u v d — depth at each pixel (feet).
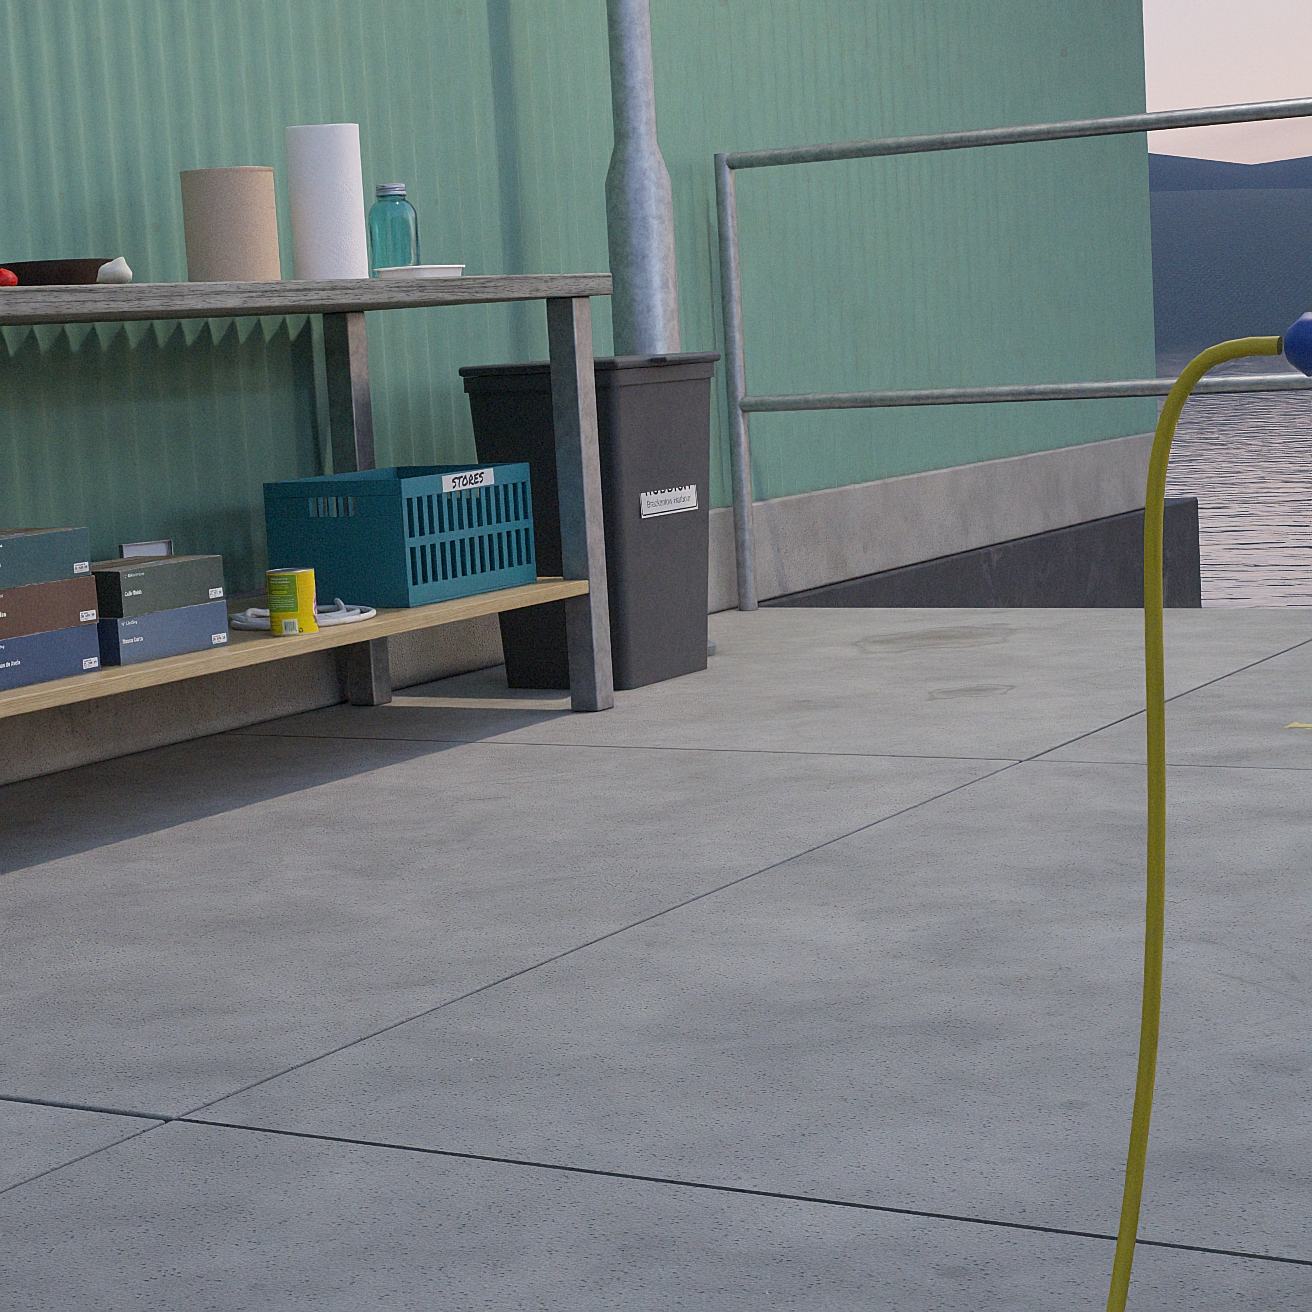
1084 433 28.571
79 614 12.912
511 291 15.440
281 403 17.006
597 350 20.183
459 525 16.571
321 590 15.545
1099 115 28.821
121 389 15.724
